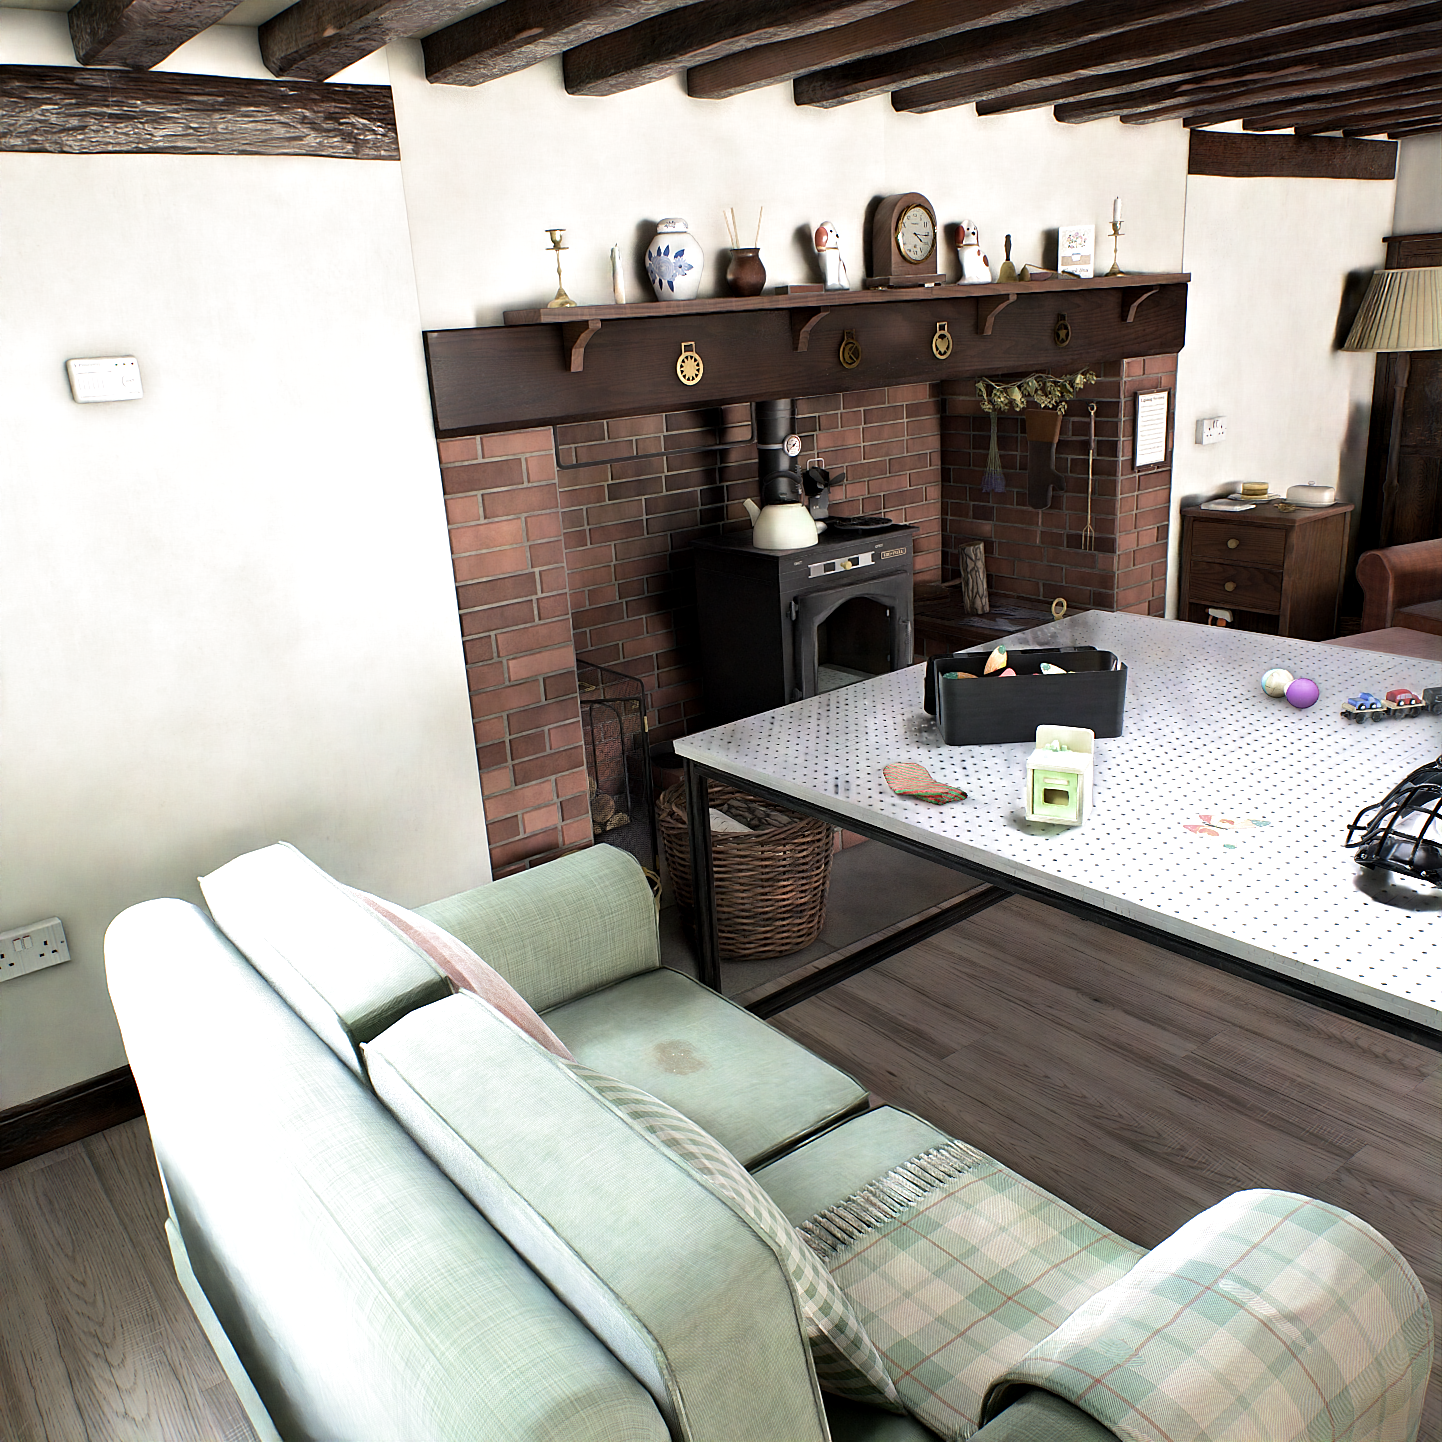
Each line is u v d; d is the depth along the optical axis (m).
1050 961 3.117
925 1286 1.495
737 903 3.131
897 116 3.431
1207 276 4.431
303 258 2.560
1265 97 3.628
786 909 3.144
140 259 2.380
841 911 3.432
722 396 3.237
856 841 3.851
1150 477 4.475
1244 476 4.845
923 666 2.710
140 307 2.397
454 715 2.989
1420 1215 2.202
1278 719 2.245
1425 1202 2.232
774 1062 1.987
